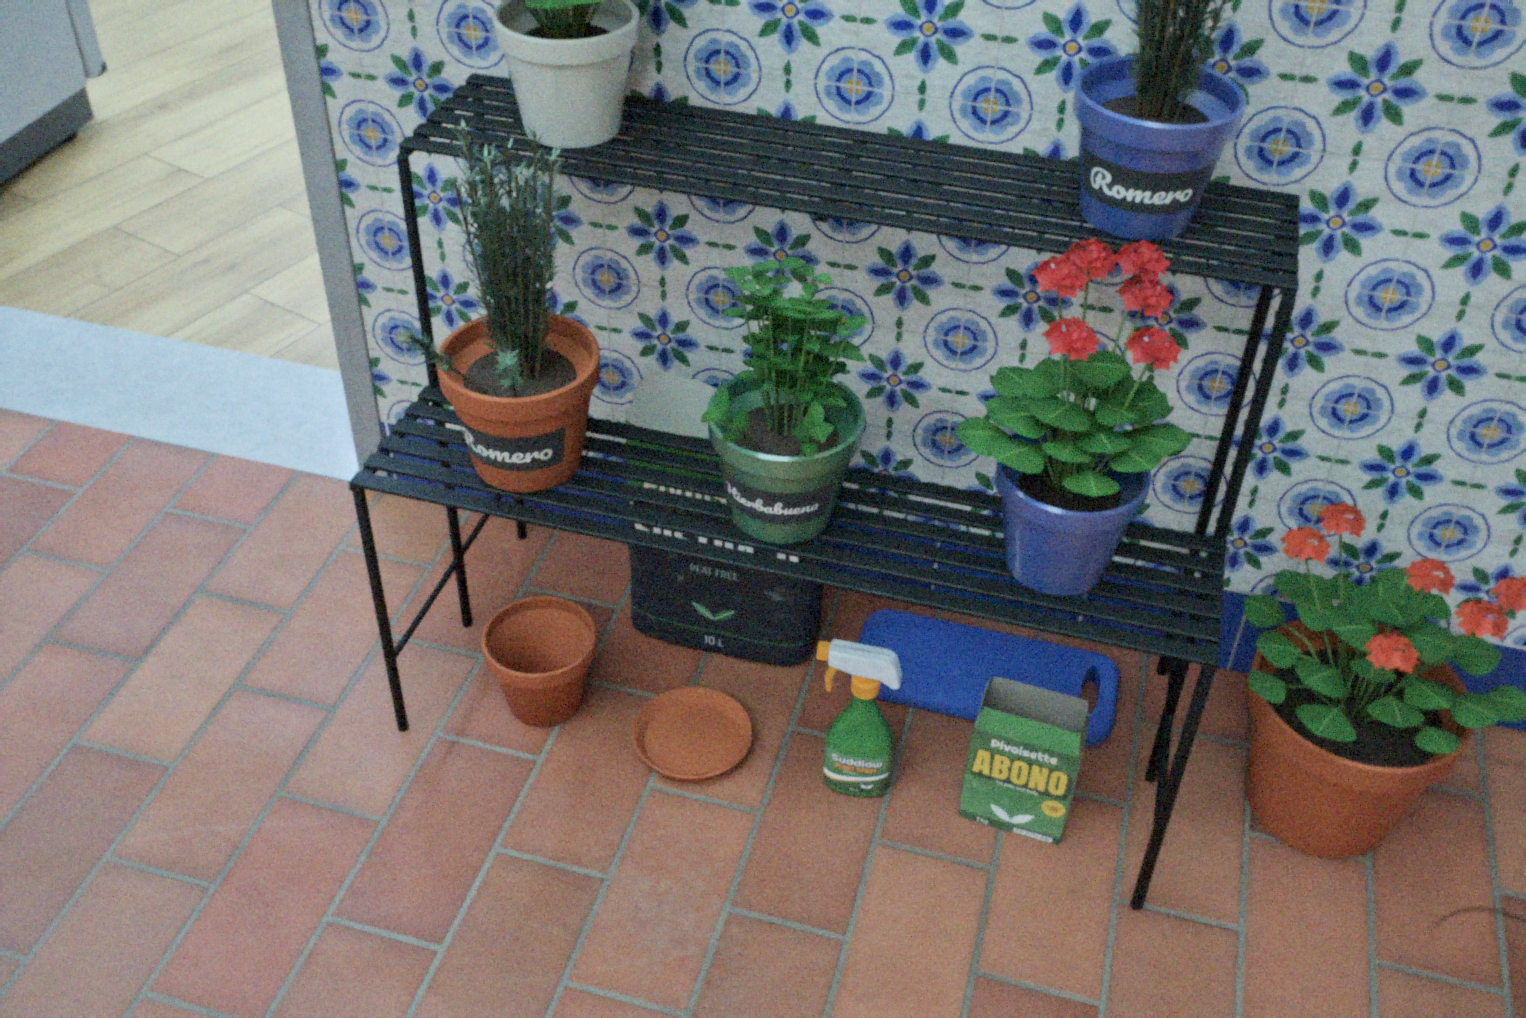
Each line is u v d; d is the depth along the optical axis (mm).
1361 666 1614
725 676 1969
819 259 1786
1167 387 1762
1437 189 1533
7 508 2194
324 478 2263
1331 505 1674
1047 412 1385
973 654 1971
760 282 1448
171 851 1737
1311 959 1661
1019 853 1762
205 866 1722
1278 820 1762
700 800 1811
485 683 1950
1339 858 1763
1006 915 1696
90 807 1783
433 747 1865
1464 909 1716
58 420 2358
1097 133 1405
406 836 1761
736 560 1546
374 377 2104
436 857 1739
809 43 1624
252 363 2488
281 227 2830
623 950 1650
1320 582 1721
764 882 1722
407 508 2214
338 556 2130
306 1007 1588
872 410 1901
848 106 1656
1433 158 1515
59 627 2010
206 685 1936
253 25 3546
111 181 2952
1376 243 1586
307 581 2089
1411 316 1625
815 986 1621
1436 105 1483
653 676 1966
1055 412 1385
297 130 1880
